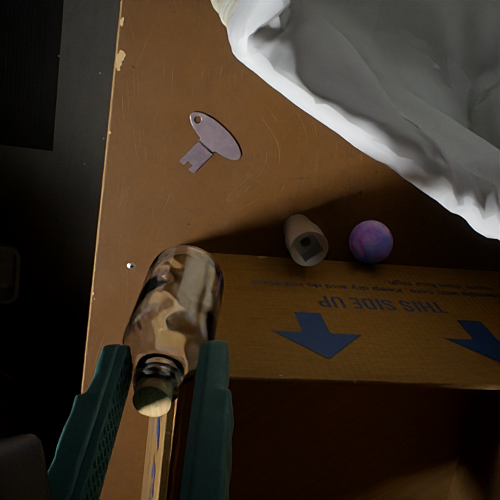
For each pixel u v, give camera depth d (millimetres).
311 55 338
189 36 514
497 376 457
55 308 1565
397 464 700
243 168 560
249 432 657
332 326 491
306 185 574
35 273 1526
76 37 1351
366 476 700
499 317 543
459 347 488
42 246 1504
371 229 568
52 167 1442
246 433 657
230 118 543
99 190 1476
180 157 549
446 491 725
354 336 480
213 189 563
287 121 551
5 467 116
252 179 565
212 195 565
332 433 673
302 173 569
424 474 711
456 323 522
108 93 1401
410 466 704
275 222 582
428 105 476
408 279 588
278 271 566
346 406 663
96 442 242
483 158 427
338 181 577
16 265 1457
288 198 576
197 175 556
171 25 509
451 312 539
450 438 698
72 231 1502
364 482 703
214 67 526
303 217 573
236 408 644
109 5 1338
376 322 506
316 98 333
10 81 1361
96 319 592
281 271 567
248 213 576
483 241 620
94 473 236
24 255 1506
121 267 577
